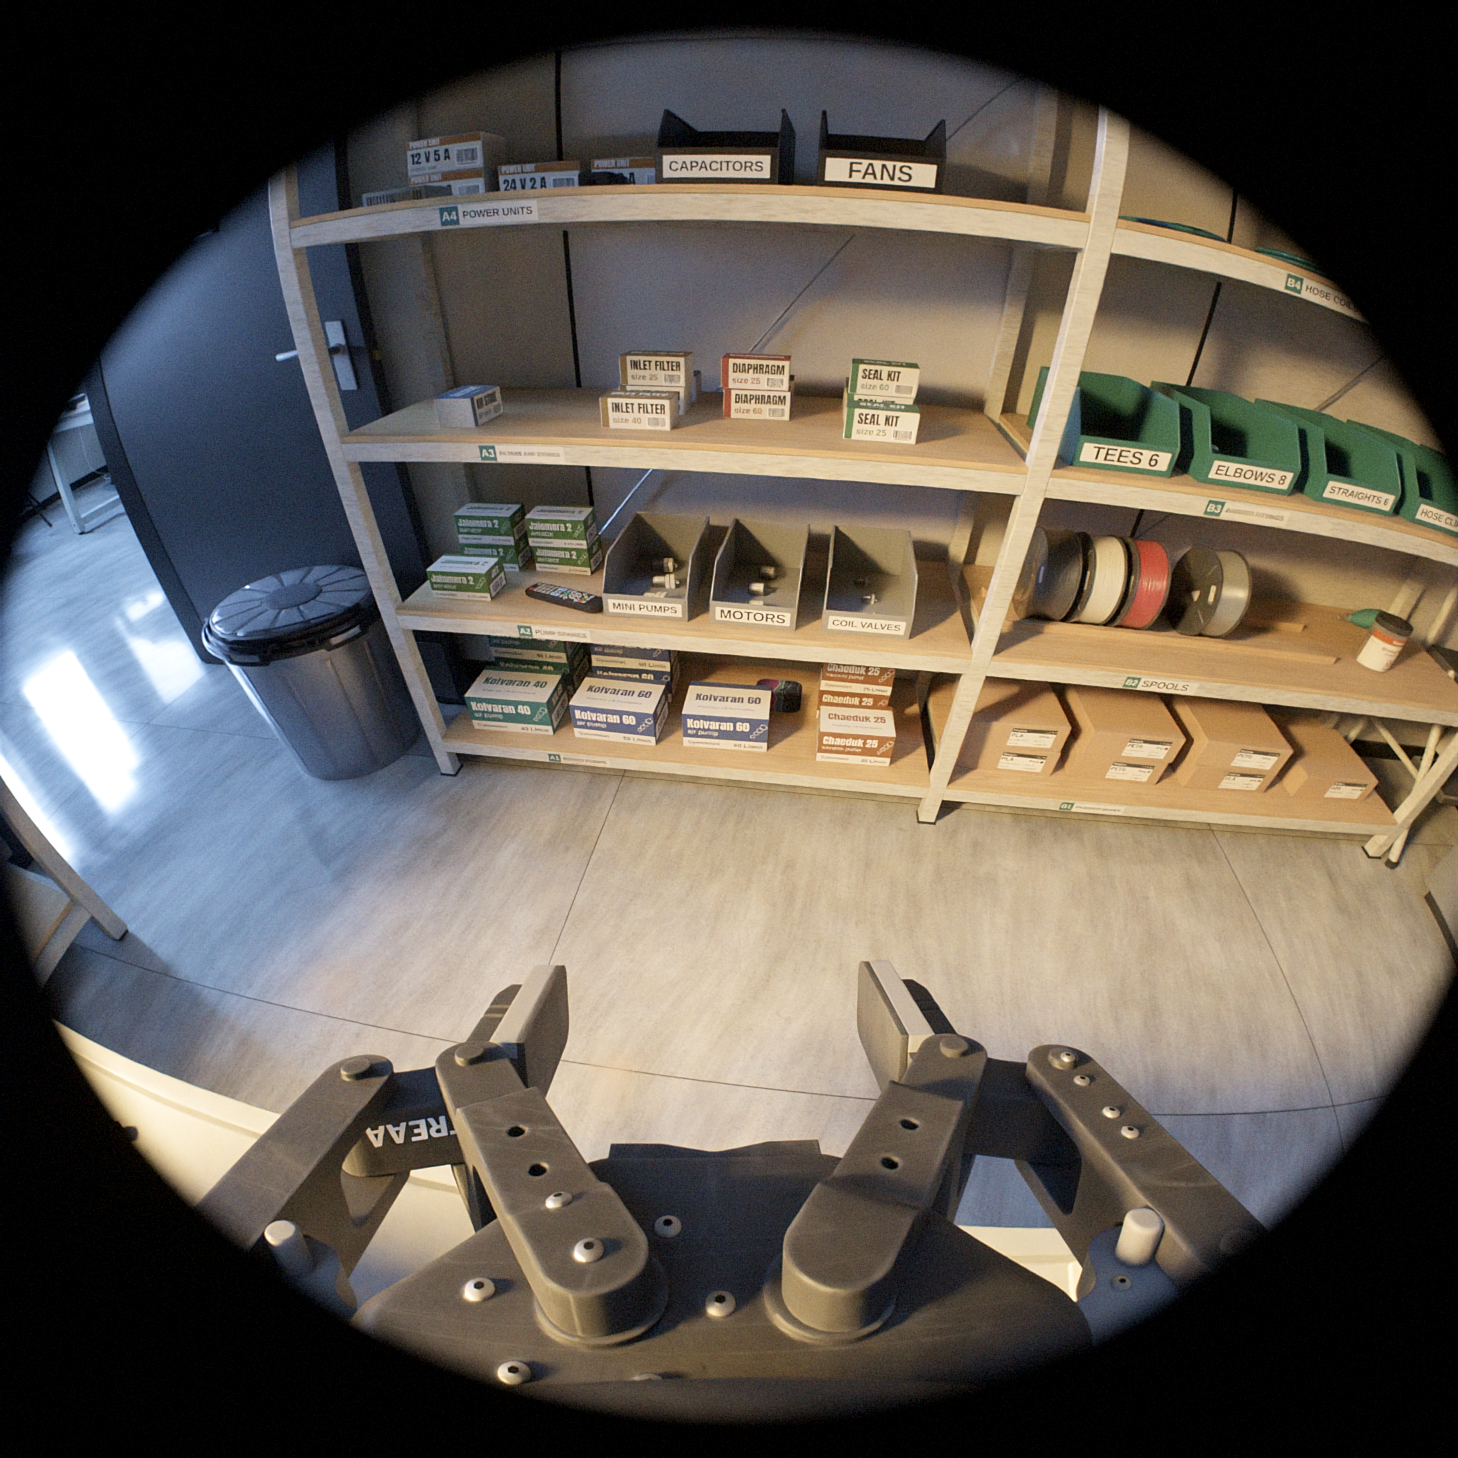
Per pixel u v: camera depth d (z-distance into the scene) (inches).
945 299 47.61
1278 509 38.12
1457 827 61.41
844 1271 2.38
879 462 39.96
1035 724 56.00
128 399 54.01
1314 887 55.60
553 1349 2.21
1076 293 32.13
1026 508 40.69
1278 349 45.59
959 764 60.02
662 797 63.49
